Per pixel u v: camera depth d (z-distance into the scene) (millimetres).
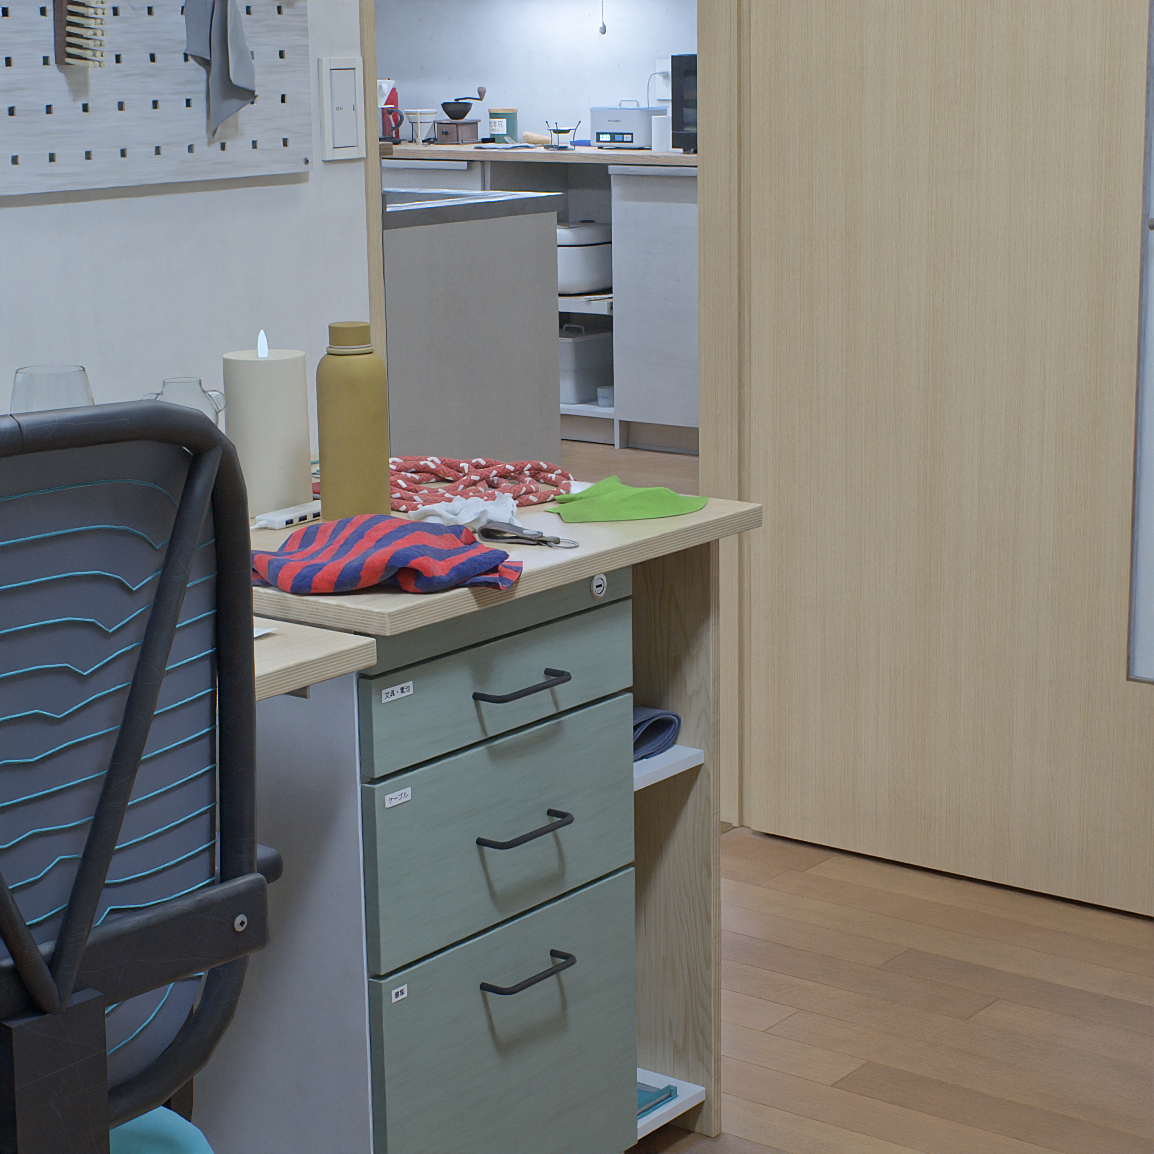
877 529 3642
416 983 2345
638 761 2702
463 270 5716
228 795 1710
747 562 3840
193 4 2737
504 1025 2463
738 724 3896
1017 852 3596
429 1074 2378
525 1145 2515
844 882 3673
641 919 2842
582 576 2417
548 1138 2545
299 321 2969
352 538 2298
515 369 5910
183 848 1695
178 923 1626
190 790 1693
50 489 1505
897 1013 3184
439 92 8157
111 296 2731
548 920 2500
